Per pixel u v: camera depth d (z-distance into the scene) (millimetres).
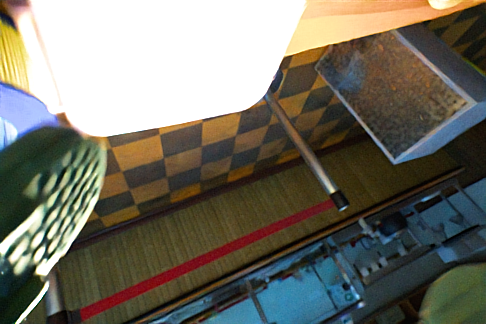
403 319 4699
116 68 154
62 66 141
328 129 3152
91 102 165
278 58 202
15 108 197
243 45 178
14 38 219
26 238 52
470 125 1730
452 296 76
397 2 407
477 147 4386
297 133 1796
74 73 146
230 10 155
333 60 1983
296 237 2970
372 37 1720
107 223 2714
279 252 2835
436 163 3649
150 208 2849
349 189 3328
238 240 1446
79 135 62
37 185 50
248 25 168
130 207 2653
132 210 2718
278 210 3098
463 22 2528
